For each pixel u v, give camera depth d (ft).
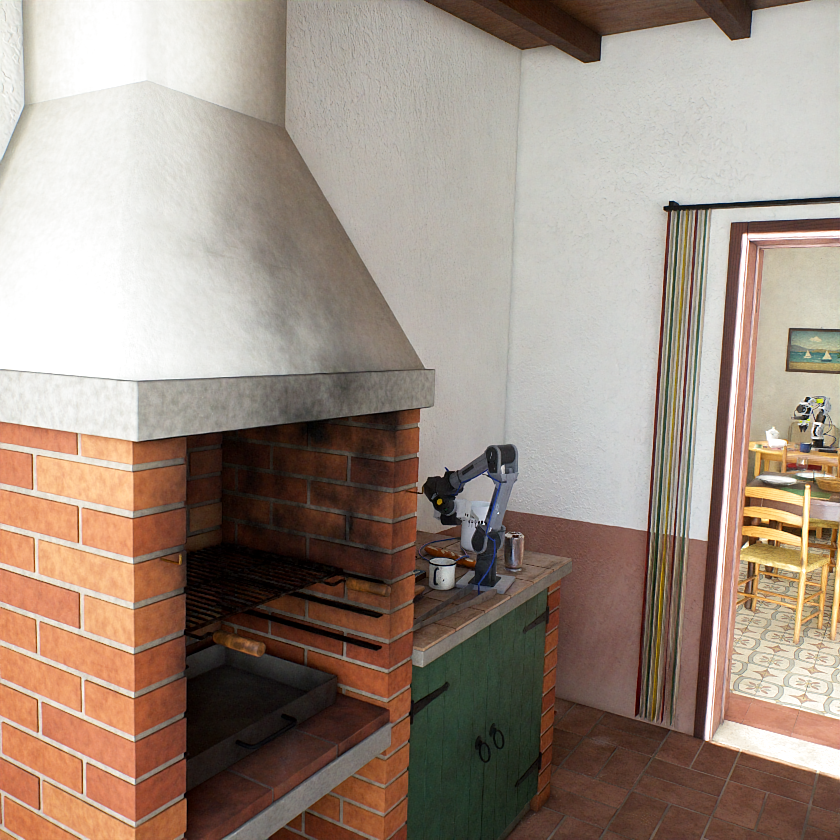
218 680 6.678
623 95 11.084
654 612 11.157
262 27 5.605
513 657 8.371
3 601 4.739
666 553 11.262
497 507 7.971
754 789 9.959
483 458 8.085
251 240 5.097
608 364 11.491
